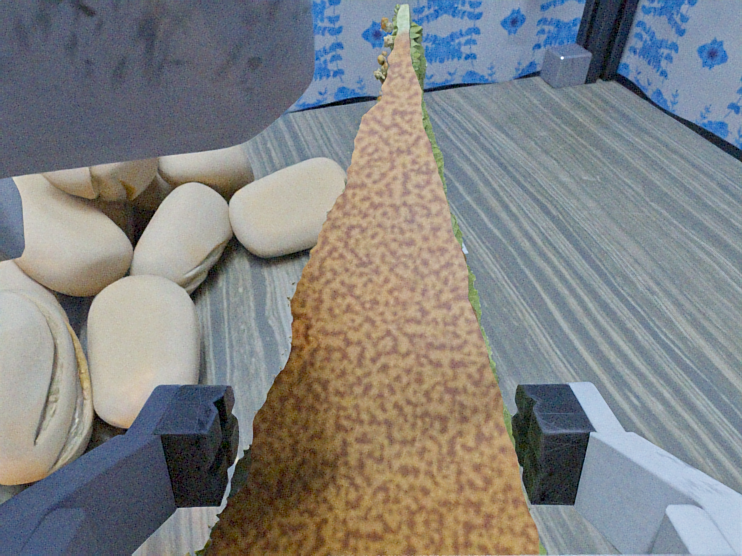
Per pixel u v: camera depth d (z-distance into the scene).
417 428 0.094
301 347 0.102
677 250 0.404
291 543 0.092
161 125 0.053
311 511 0.093
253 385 0.317
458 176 0.480
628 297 0.368
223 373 0.323
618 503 0.089
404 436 0.094
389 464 0.093
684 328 0.347
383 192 0.109
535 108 0.577
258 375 0.322
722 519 0.073
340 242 0.107
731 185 0.467
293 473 0.095
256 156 0.508
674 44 0.545
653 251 0.403
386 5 0.536
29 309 0.244
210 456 0.093
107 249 0.310
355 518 0.091
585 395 0.101
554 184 0.470
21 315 0.239
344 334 0.101
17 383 0.236
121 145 0.055
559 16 0.611
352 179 0.111
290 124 0.554
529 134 0.535
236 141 0.060
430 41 0.581
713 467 0.277
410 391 0.096
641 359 0.329
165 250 0.329
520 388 0.105
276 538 0.092
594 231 0.421
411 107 0.114
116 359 0.277
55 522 0.072
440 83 0.619
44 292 0.310
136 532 0.090
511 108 0.577
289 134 0.539
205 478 0.096
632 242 0.411
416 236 0.105
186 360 0.281
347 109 0.578
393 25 0.122
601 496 0.092
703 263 0.393
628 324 0.350
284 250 0.380
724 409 0.302
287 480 0.095
